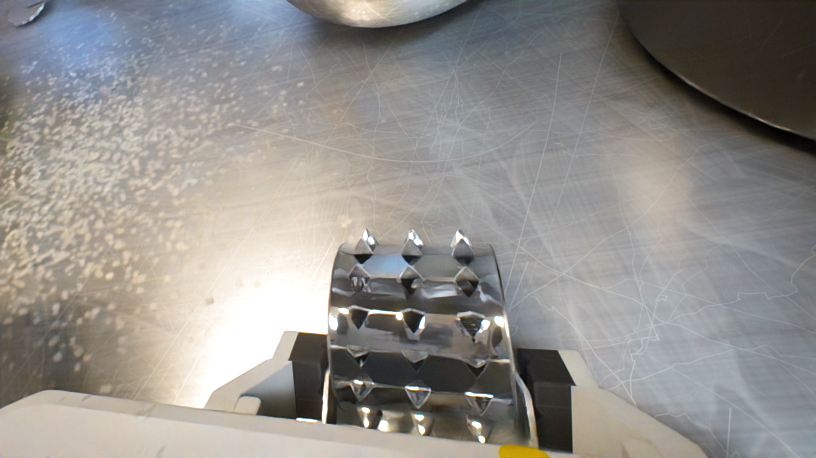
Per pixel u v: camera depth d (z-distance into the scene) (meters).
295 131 0.231
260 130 0.239
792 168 0.155
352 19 0.219
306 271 0.184
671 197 0.161
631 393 0.132
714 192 0.158
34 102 0.319
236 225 0.208
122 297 0.203
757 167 0.158
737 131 0.167
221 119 0.253
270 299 0.182
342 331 0.120
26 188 0.266
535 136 0.190
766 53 0.143
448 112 0.211
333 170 0.210
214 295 0.190
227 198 0.218
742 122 0.169
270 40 0.282
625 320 0.143
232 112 0.253
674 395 0.129
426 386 0.113
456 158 0.195
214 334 0.180
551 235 0.165
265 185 0.216
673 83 0.186
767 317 0.134
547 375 0.116
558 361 0.121
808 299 0.133
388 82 0.233
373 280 0.125
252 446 0.091
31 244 0.238
